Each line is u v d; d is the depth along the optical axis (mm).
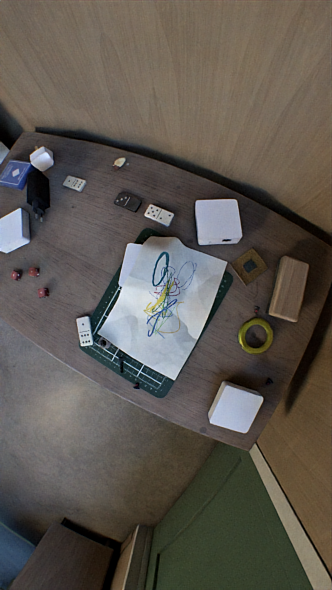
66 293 379
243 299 376
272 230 379
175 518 738
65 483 871
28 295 380
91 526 859
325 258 377
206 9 87
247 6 72
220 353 373
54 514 862
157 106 273
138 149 419
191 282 374
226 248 379
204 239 348
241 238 379
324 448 265
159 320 372
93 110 318
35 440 881
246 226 380
